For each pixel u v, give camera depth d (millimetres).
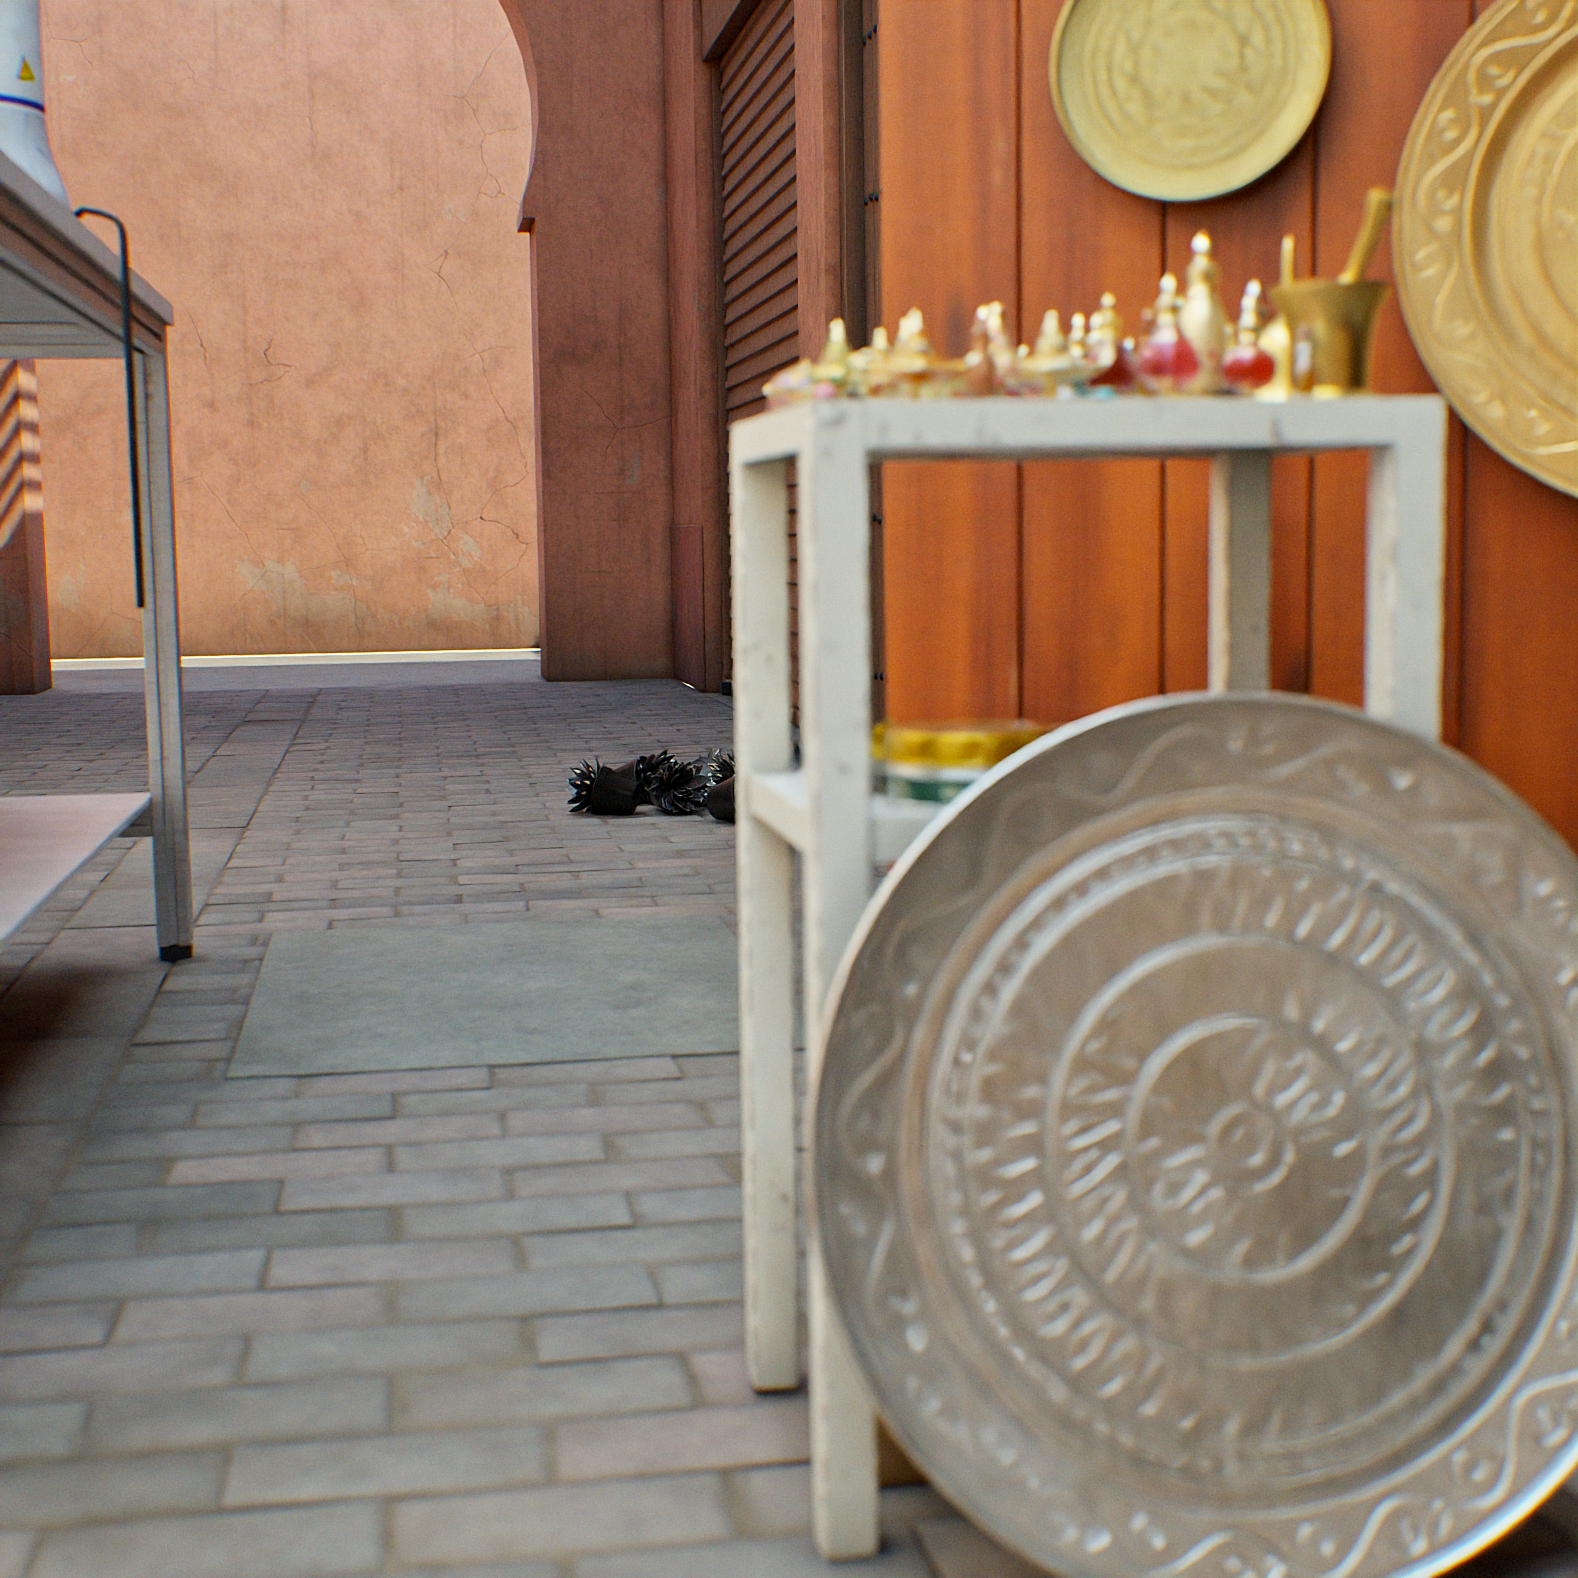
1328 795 1289
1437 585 1300
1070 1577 1208
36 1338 1687
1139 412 1260
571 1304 1747
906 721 1773
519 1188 2065
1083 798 1263
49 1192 2081
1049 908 1258
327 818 4793
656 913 3538
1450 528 1642
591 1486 1413
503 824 4677
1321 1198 1267
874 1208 1221
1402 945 1289
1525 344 1585
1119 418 1258
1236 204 1658
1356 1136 1274
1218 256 1666
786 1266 1554
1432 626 1302
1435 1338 1270
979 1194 1236
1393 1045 1283
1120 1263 1245
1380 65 1619
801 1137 2215
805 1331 1691
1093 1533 1222
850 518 1238
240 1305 1757
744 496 1491
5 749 6493
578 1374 1603
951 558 1748
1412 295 1595
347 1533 1351
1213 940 1272
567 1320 1712
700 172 8141
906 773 1307
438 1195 2042
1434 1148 1281
